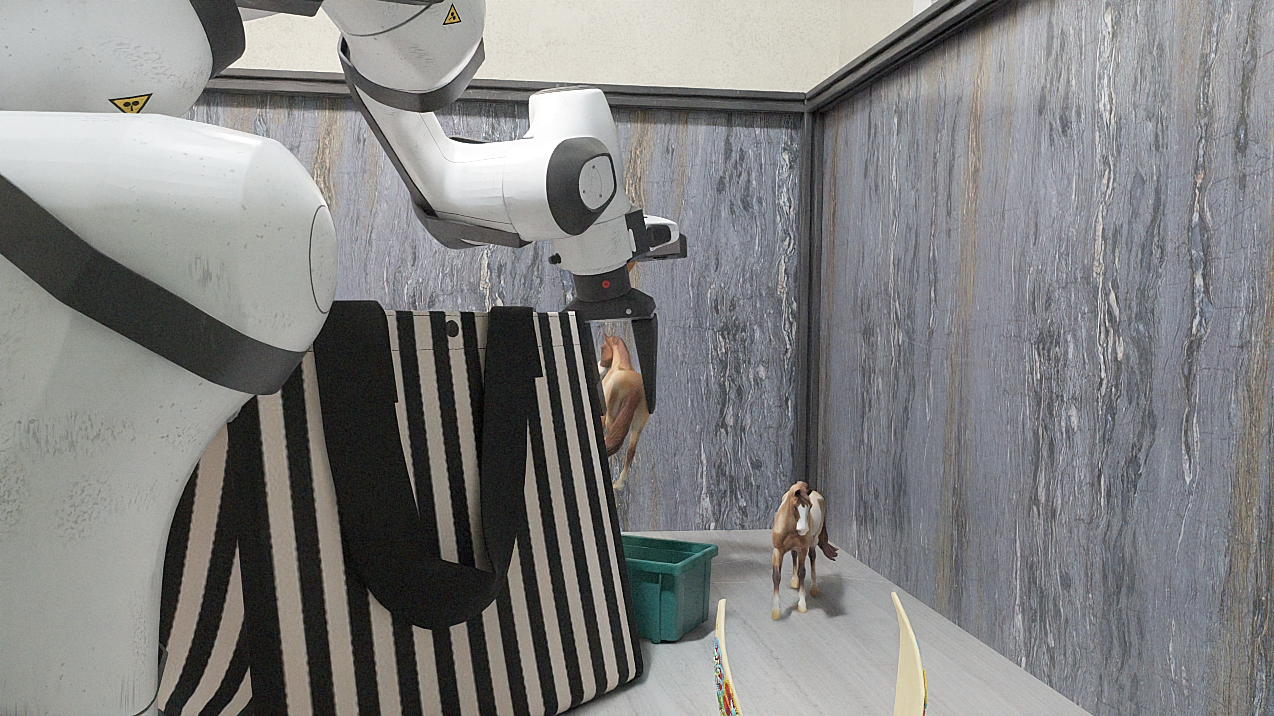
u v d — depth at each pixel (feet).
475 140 3.383
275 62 5.385
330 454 2.395
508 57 5.583
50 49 1.444
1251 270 2.309
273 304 1.267
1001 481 3.418
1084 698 2.943
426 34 2.521
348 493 2.395
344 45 2.832
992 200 3.488
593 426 3.143
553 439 2.976
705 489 5.337
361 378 2.438
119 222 1.193
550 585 2.861
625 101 5.094
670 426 5.297
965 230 3.683
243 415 2.317
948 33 3.763
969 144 3.657
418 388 2.622
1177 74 2.560
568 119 3.261
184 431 1.309
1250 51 2.317
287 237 1.271
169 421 1.280
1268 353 2.258
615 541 3.112
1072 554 3.004
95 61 1.481
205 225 1.213
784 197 5.324
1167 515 2.588
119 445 1.251
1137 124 2.715
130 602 1.338
